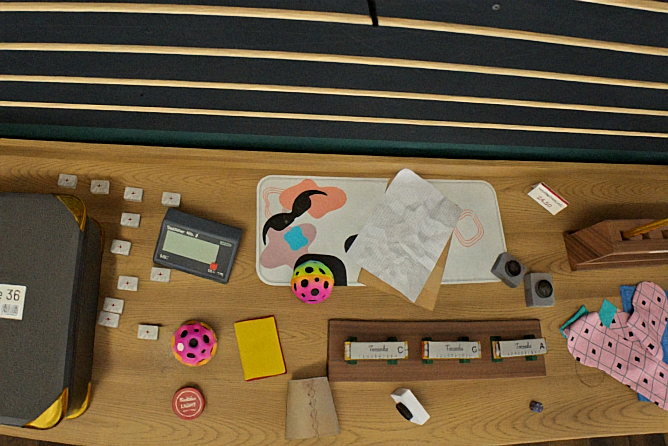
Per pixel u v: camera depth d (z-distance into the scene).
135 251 0.782
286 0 0.482
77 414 0.631
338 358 0.693
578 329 0.702
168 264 0.747
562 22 0.473
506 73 0.574
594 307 0.731
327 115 0.725
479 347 0.664
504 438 0.636
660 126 0.674
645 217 0.813
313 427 0.589
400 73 0.589
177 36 0.545
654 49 0.518
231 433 0.649
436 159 0.816
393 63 0.575
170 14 0.510
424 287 0.750
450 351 0.659
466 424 0.649
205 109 0.698
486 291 0.751
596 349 0.694
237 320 0.732
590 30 0.480
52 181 0.837
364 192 0.837
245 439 0.645
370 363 0.688
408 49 0.543
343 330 0.714
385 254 0.776
